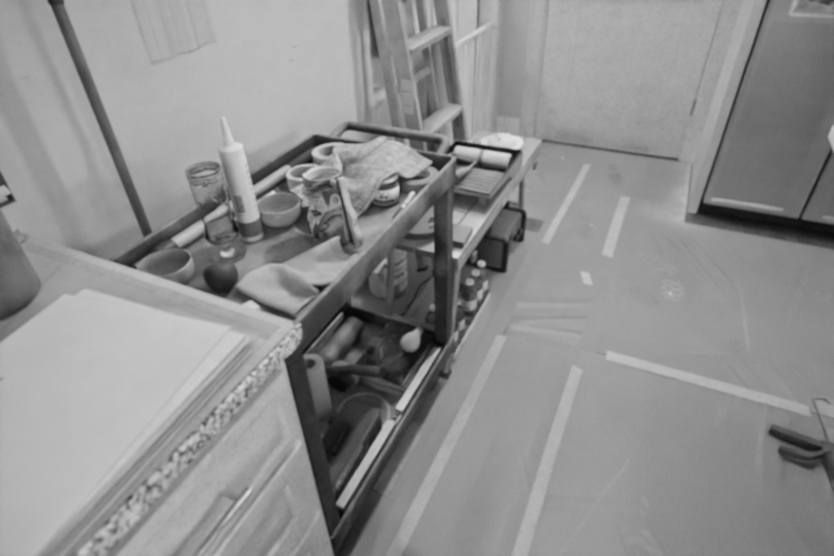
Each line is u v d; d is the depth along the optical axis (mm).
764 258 2384
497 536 1403
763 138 2320
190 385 616
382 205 1256
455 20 3205
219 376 648
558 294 2224
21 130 943
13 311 776
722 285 2236
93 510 510
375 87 2030
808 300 2140
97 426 570
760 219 2599
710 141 2510
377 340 1615
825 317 2055
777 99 2219
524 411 1734
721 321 2055
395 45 1799
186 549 646
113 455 540
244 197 1092
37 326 709
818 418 1676
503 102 3523
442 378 1862
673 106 3092
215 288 987
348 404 1468
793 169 2336
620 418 1701
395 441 1450
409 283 2316
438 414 1735
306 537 946
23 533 476
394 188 1241
